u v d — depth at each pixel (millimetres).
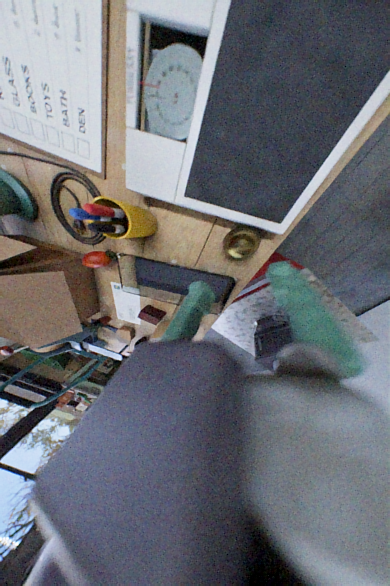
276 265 104
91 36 183
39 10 180
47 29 187
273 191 207
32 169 304
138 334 643
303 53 139
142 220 266
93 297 513
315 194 232
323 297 513
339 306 521
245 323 681
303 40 135
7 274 271
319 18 128
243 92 160
